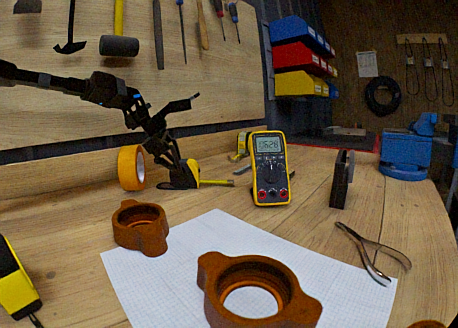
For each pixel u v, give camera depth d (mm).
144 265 196
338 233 204
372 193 280
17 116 361
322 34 1702
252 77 858
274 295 134
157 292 155
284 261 180
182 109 399
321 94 893
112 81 343
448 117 200
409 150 288
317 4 1643
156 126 414
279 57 937
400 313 53
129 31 509
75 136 453
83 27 431
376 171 378
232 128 853
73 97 442
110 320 117
